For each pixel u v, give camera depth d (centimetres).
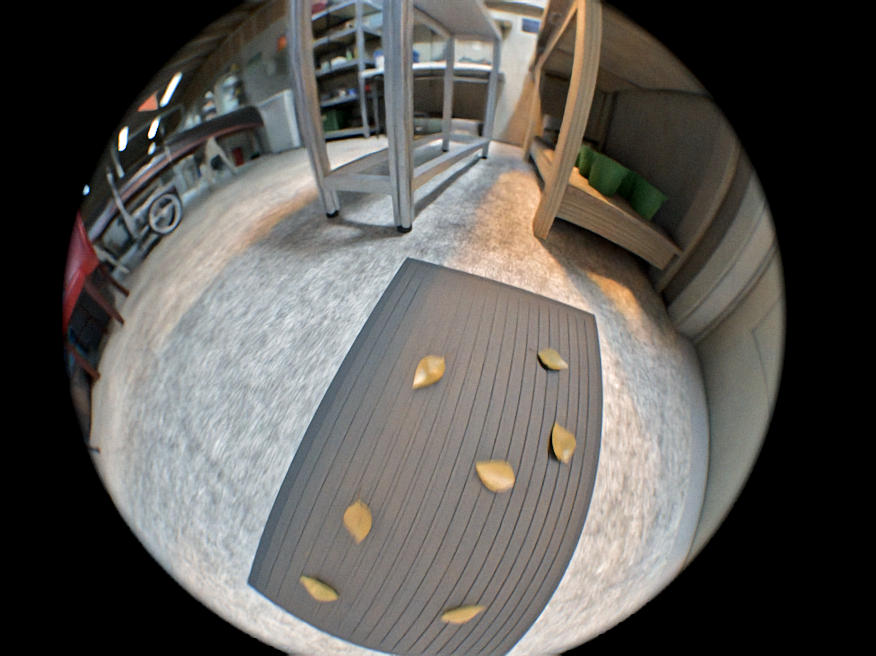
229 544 9.9
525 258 47.1
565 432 23.3
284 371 30.1
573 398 26.9
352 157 109.4
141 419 15.9
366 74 97.2
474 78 112.3
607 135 70.8
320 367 30.9
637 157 48.0
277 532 14.3
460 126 125.8
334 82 138.2
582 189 38.3
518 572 12.1
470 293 38.9
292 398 27.6
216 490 15.7
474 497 19.9
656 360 30.1
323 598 8.0
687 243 26.8
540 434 24.1
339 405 26.6
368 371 30.0
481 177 81.7
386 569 13.5
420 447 24.0
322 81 135.0
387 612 8.2
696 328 28.3
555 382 28.7
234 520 13.5
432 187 71.2
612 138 66.0
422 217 56.8
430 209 59.9
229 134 147.5
